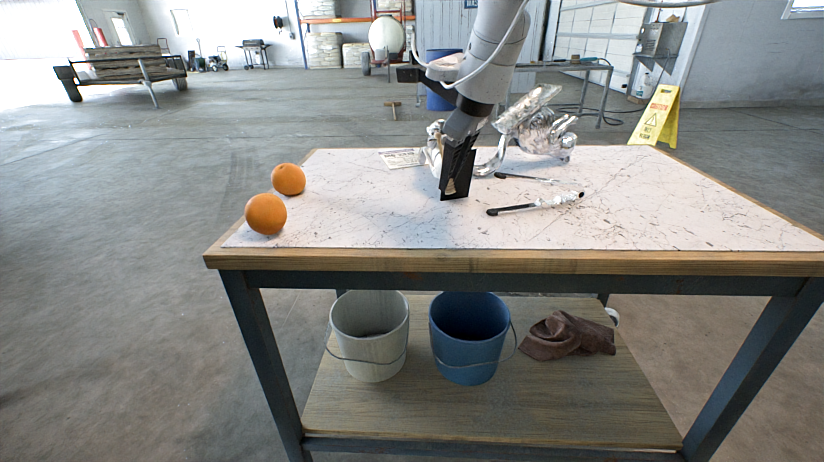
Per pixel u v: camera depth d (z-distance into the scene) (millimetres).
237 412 1241
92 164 3816
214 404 1271
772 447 1086
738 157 3385
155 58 7085
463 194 718
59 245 2306
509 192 742
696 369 1337
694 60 5082
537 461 835
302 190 762
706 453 770
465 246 563
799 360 1358
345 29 13782
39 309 1755
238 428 1190
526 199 709
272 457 1105
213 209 2719
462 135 520
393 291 1041
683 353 1403
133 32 13573
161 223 2538
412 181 813
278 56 14415
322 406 923
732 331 1495
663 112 3471
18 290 1897
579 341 1030
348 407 918
